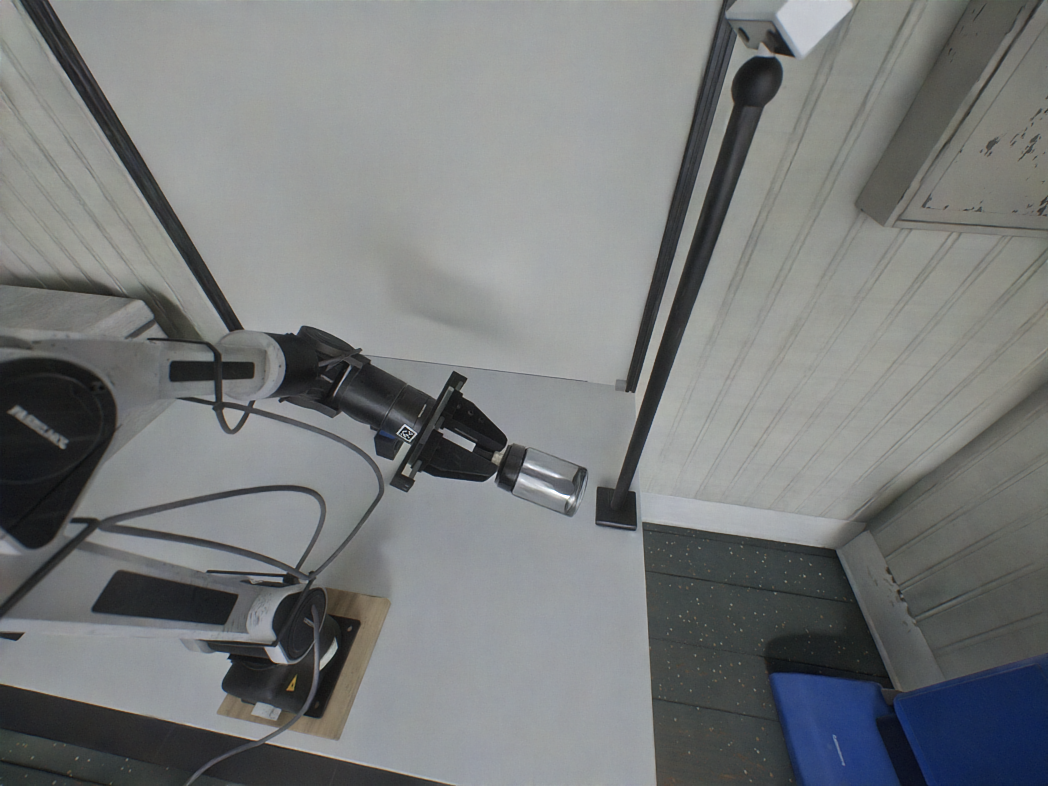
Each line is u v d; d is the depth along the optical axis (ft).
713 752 3.259
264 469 2.093
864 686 3.376
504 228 2.015
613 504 1.894
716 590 4.178
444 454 1.361
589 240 1.990
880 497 3.896
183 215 2.254
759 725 3.388
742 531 4.611
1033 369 2.730
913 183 1.834
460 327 2.499
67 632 0.640
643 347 2.320
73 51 1.747
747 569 4.344
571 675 1.467
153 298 3.492
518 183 1.857
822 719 3.239
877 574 3.952
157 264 3.223
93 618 0.663
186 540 0.766
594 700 1.415
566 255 2.063
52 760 3.152
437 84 1.641
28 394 0.507
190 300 3.443
